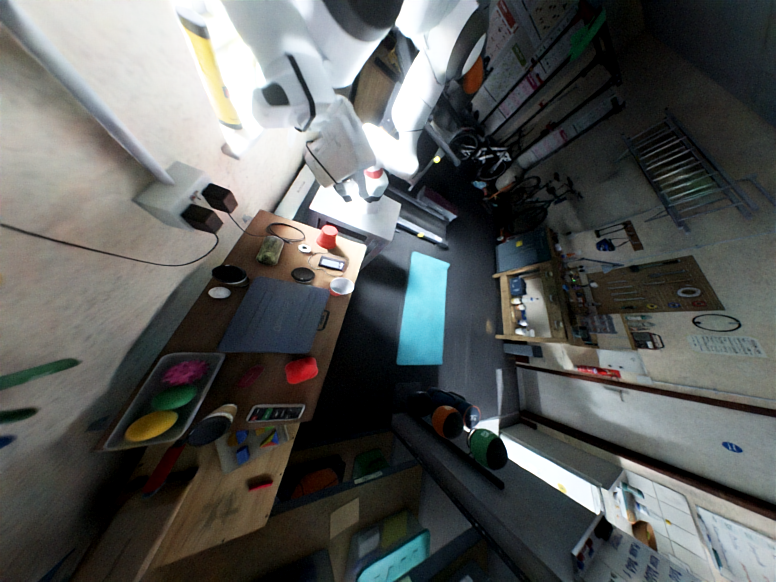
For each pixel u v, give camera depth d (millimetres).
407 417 1434
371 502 833
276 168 697
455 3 304
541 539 617
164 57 250
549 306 2122
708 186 1763
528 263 2628
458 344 2116
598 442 1789
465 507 783
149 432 340
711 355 1462
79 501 413
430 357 1835
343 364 1376
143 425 339
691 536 1293
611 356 1864
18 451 267
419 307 1931
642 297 1824
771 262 1391
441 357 1914
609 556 580
